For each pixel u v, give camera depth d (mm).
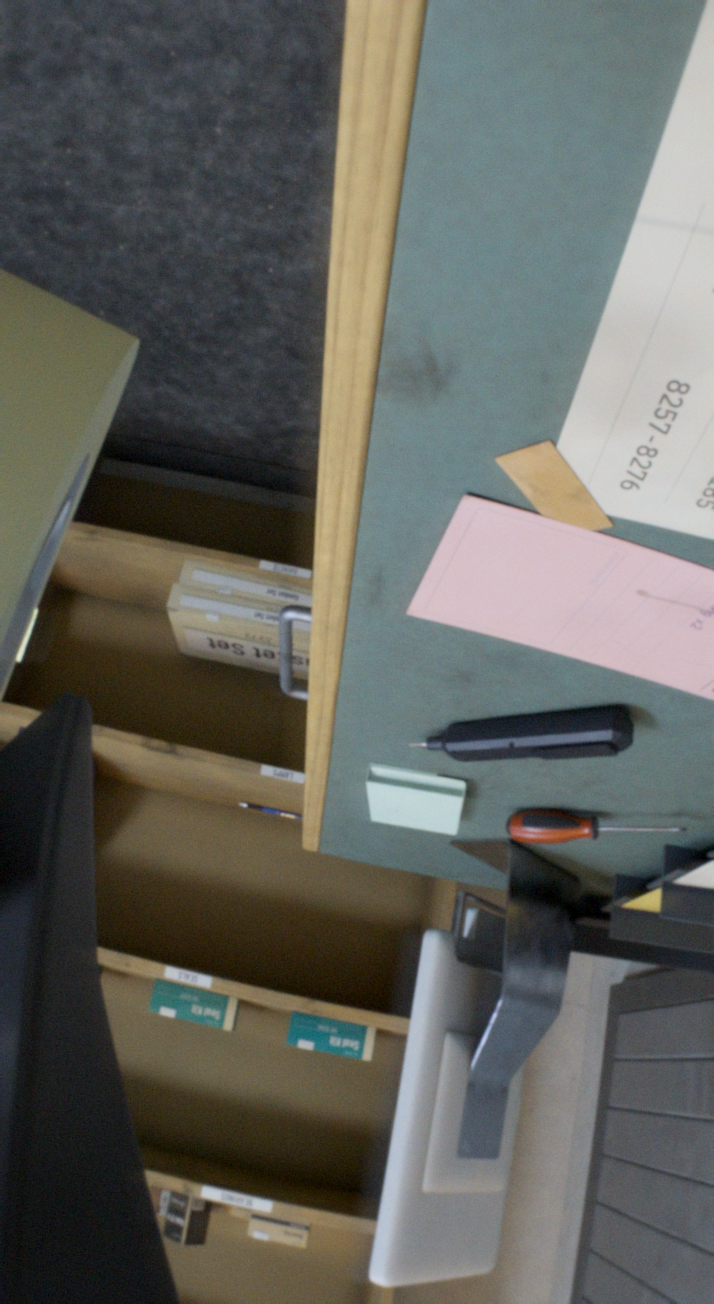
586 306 245
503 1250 1476
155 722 1815
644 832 687
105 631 1884
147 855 1706
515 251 233
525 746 511
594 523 339
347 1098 1560
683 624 392
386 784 647
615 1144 1277
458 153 208
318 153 1227
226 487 2066
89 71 1130
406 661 487
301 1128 1531
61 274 1535
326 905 1701
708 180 196
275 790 1581
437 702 530
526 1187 1526
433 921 1535
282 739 1825
